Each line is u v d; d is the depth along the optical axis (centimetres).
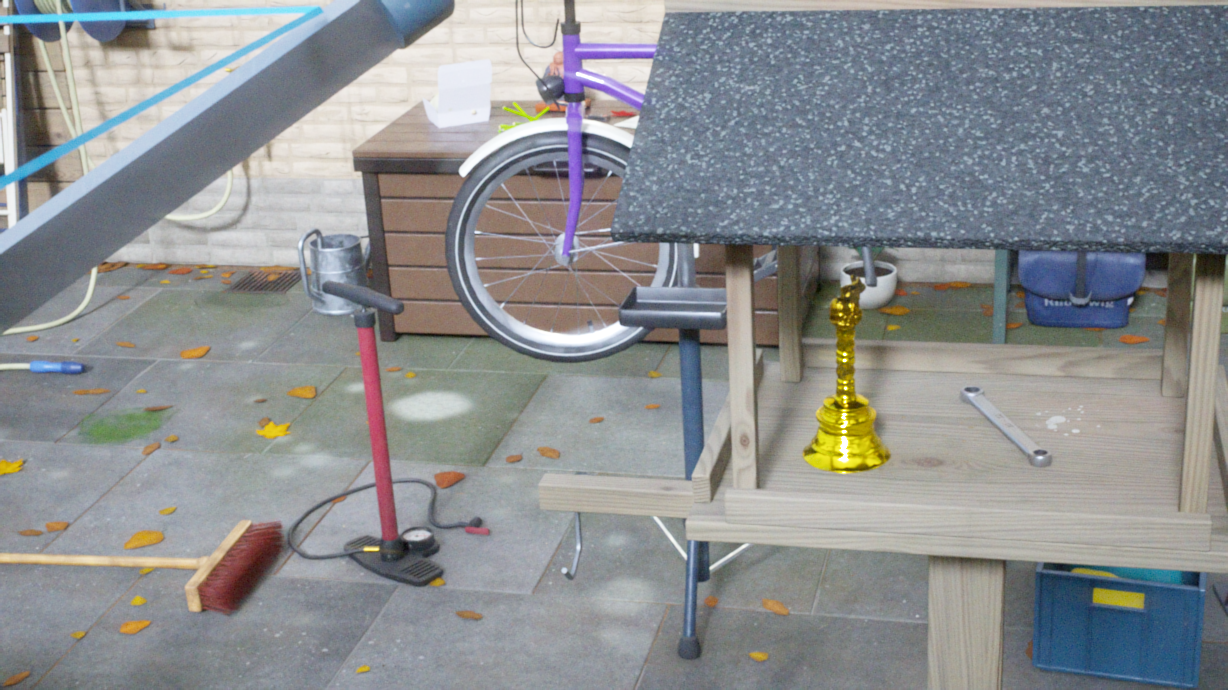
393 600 370.1
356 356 505.8
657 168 118.2
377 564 382.0
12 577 390.2
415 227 498.9
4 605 378.3
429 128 510.5
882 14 124.8
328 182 572.4
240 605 371.8
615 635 351.4
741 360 125.7
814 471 134.7
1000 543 122.6
